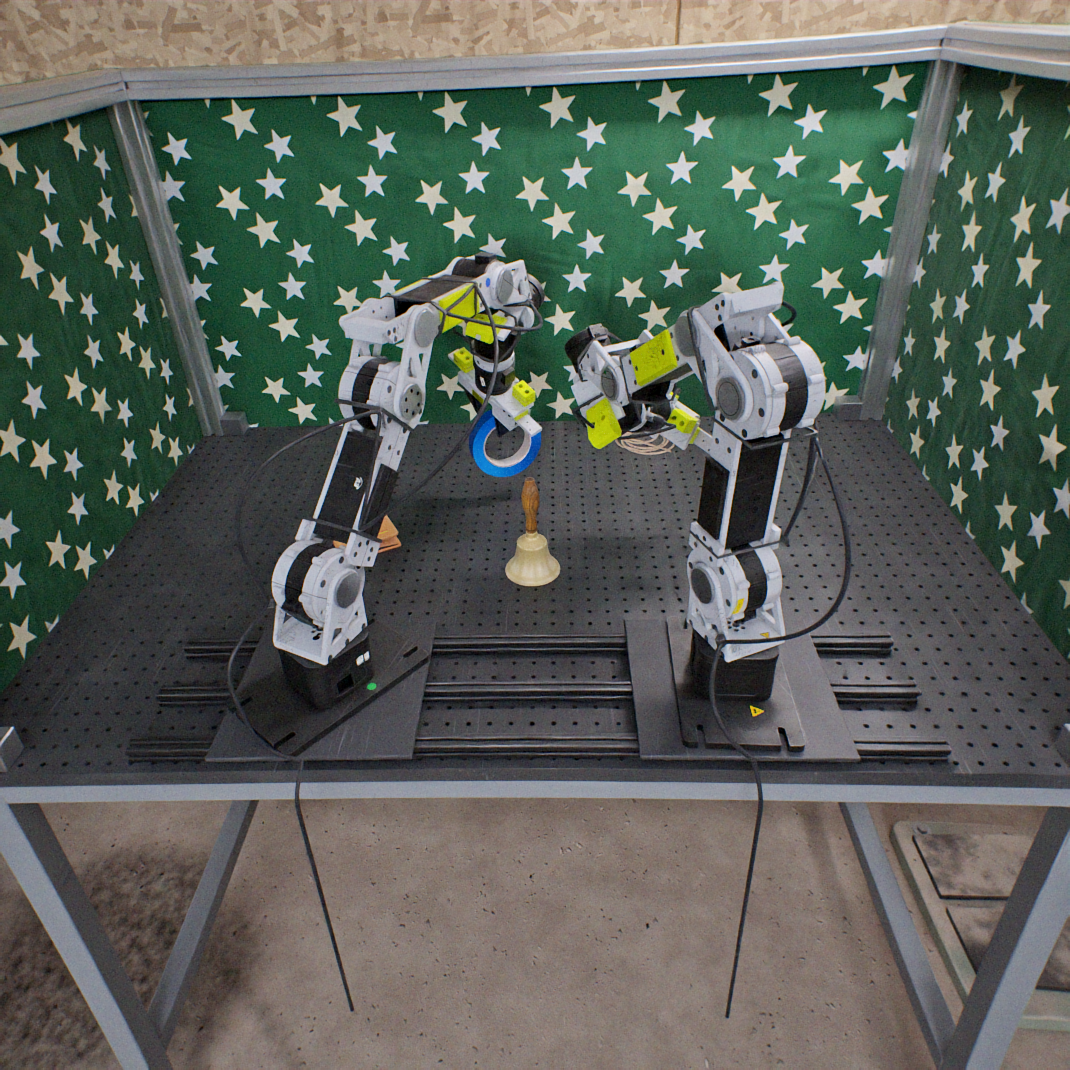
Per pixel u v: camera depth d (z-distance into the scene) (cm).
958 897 169.4
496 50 136.5
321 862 187.4
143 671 108.8
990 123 119.5
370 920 175.4
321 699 95.5
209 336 158.6
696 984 161.6
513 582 120.8
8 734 96.0
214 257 150.4
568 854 185.8
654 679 99.1
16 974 171.1
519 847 187.8
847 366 156.8
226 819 171.8
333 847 190.4
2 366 108.1
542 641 106.6
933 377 136.7
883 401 156.2
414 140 138.5
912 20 134.0
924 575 118.0
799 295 149.9
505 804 197.6
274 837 193.5
